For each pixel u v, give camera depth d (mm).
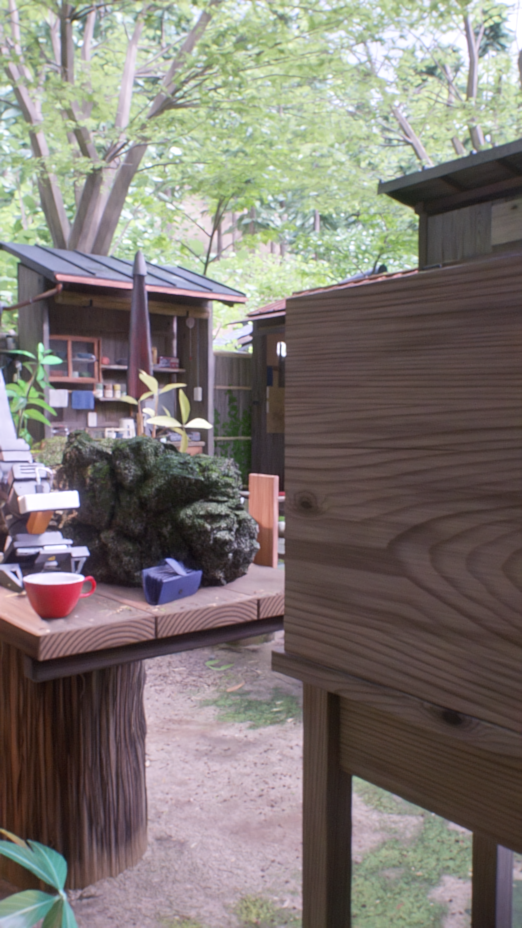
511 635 700
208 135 7404
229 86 5667
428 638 773
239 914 1608
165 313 7073
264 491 1717
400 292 786
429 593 770
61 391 6944
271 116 9168
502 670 708
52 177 7672
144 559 1483
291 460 922
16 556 1284
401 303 785
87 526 1551
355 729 911
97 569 1527
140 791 1785
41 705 1650
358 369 834
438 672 765
